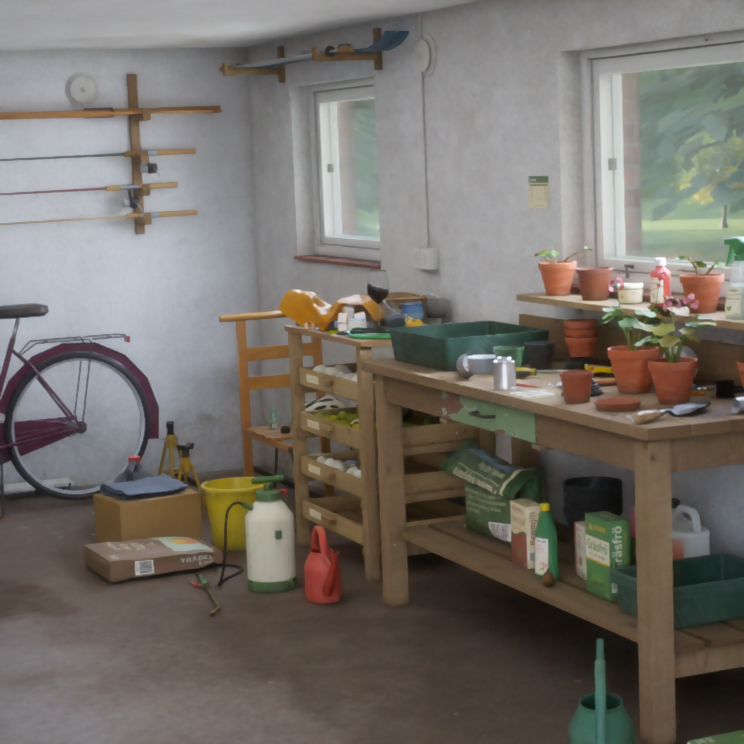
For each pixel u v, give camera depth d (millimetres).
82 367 9013
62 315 8949
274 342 9162
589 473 6319
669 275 5638
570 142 6334
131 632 6232
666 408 5029
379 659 5784
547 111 6379
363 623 6229
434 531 6411
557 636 5970
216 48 9123
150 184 8959
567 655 5746
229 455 9357
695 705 5192
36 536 7884
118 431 9116
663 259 5634
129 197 8935
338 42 8069
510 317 6769
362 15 7293
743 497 5469
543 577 5546
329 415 7262
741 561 5280
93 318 9011
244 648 5975
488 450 6957
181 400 9229
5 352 8858
